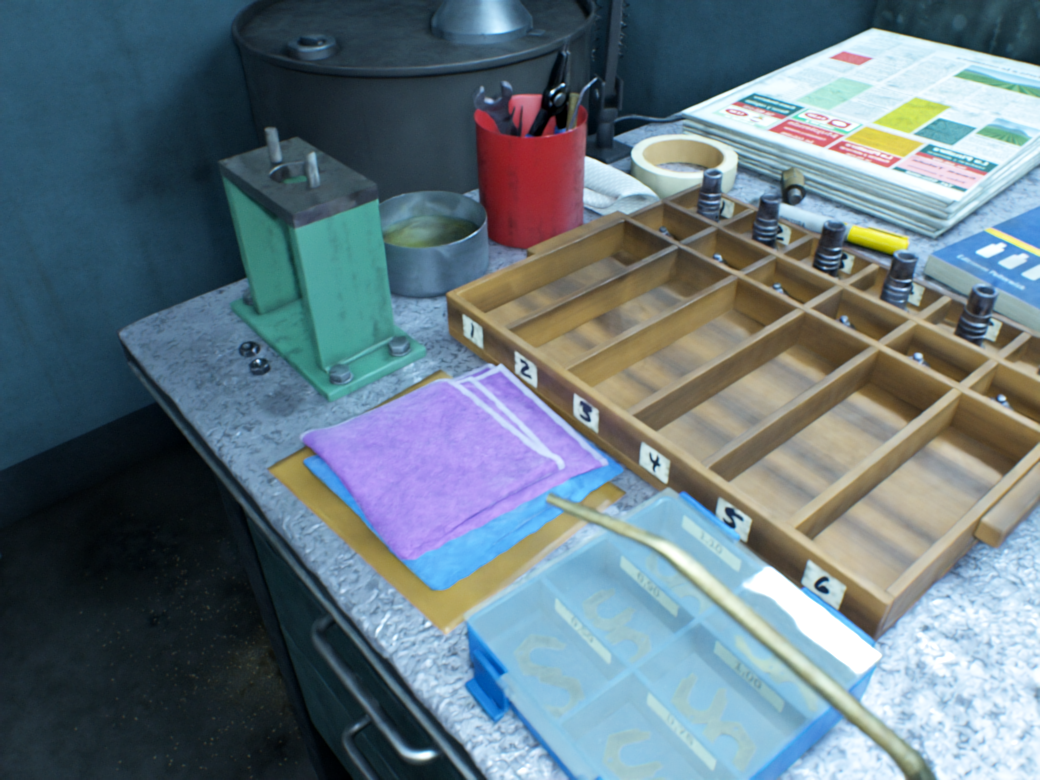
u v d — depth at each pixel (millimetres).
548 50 1238
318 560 475
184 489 1778
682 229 715
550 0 1477
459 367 606
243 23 1401
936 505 485
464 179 1288
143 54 1459
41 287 1532
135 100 1486
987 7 1023
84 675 1436
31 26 1329
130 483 1794
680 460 479
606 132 863
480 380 580
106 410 1732
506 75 1221
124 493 1771
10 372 1566
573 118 680
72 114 1430
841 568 416
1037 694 400
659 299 654
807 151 794
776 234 677
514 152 679
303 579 503
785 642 242
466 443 519
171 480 1799
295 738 1345
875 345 557
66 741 1343
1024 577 453
